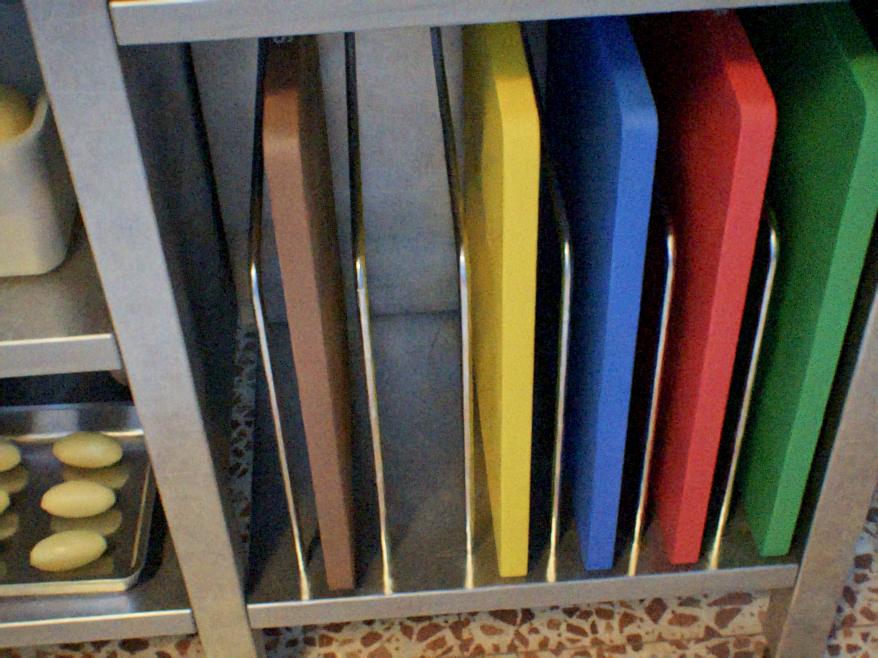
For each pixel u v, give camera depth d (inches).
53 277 32.56
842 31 30.11
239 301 46.81
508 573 39.01
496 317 33.55
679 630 46.27
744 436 40.44
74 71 26.01
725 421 42.71
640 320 41.56
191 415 33.12
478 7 25.66
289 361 46.26
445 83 37.18
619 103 28.40
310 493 42.05
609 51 29.79
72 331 31.17
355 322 47.56
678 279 35.56
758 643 45.81
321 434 34.14
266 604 39.13
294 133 27.99
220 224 44.97
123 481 42.53
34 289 32.26
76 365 31.62
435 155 42.98
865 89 28.48
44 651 46.37
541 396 44.75
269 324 47.61
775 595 42.66
